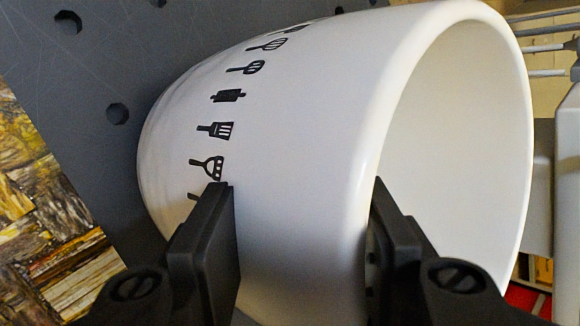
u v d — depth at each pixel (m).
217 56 0.155
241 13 0.237
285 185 0.089
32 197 0.172
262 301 0.106
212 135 0.116
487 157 0.169
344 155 0.078
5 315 0.170
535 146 0.451
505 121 0.155
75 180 0.184
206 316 0.075
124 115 0.205
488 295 0.056
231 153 0.106
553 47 0.447
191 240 0.072
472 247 0.169
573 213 0.417
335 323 0.084
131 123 0.200
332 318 0.084
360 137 0.077
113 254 0.200
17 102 0.163
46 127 0.173
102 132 0.190
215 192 0.095
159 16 0.202
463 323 0.051
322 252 0.081
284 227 0.089
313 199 0.082
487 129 0.164
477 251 0.167
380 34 0.090
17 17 0.160
